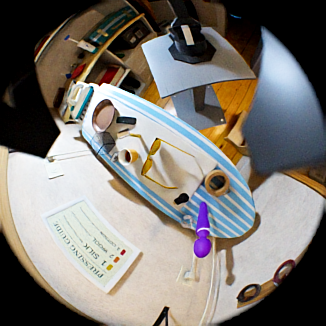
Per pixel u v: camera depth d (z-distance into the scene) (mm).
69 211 250
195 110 1038
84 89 438
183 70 308
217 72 264
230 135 833
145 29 447
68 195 300
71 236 190
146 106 385
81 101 481
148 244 338
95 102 481
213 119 1031
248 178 681
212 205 356
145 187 444
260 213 355
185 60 286
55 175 305
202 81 295
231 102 919
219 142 1064
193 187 370
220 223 352
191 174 367
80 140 624
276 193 311
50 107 648
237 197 316
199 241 182
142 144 415
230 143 974
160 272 243
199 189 366
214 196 349
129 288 147
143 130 404
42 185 230
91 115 504
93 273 136
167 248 358
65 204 253
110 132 465
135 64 778
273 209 278
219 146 1071
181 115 1150
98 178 481
